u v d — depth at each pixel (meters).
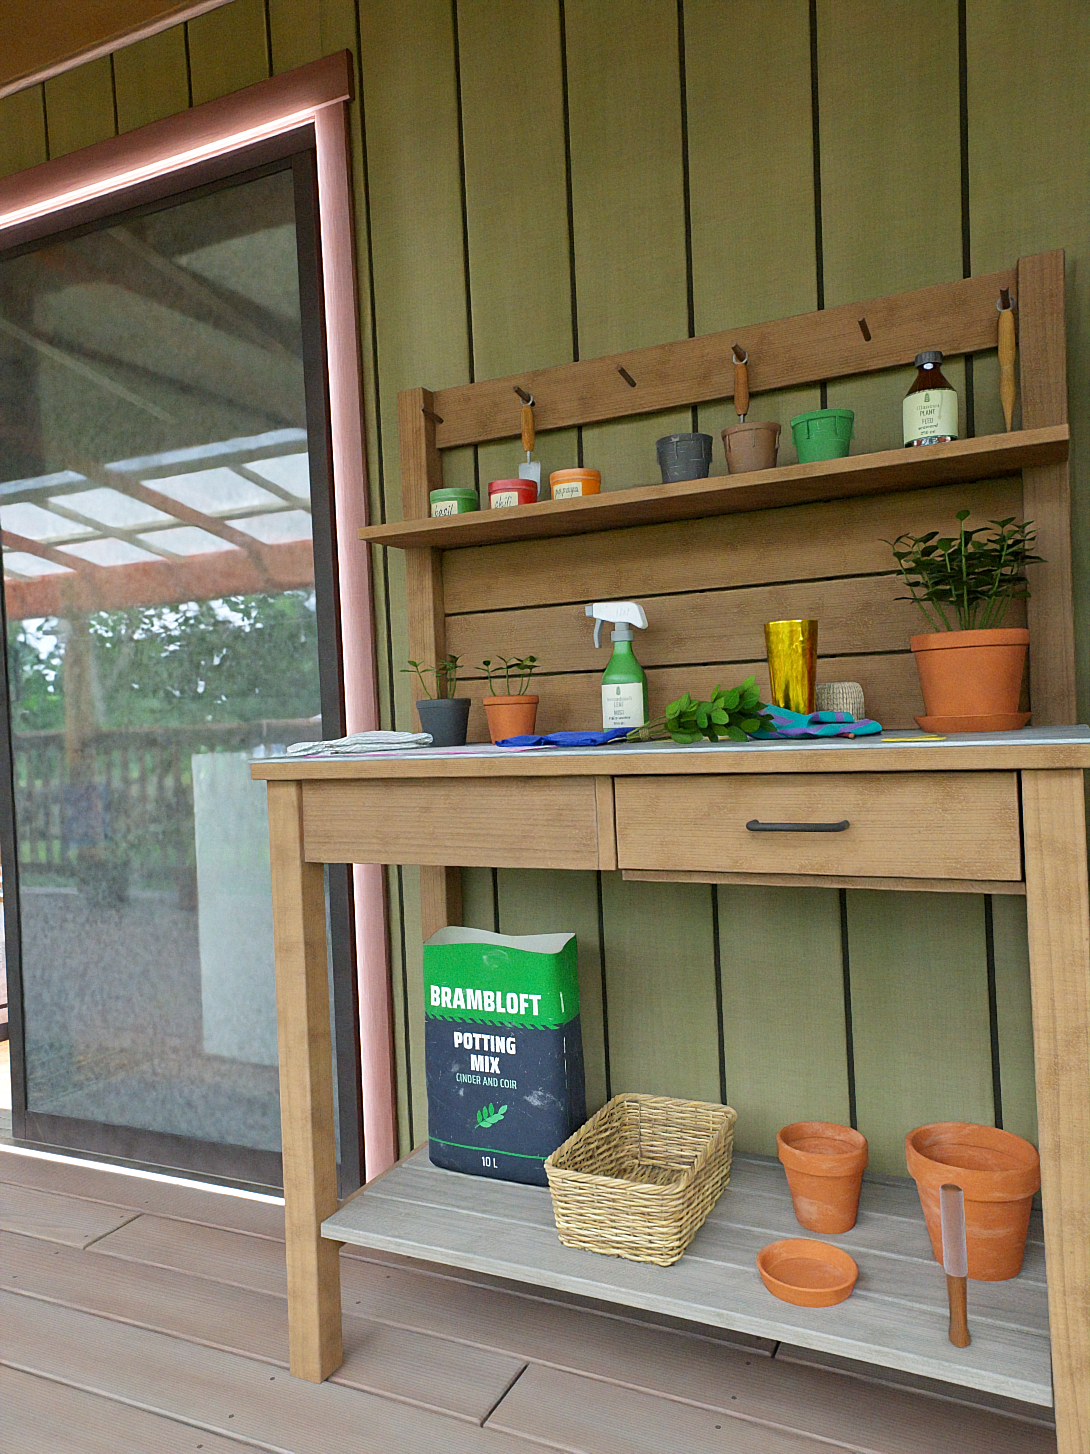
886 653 1.555
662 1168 1.610
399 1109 1.965
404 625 1.926
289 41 1.993
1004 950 1.499
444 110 1.853
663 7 1.675
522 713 1.647
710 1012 1.693
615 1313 1.639
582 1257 1.378
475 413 1.816
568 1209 1.442
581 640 1.744
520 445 1.809
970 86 1.486
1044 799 1.068
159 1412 1.469
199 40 2.086
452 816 1.387
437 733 1.692
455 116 1.844
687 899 1.703
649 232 1.696
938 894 1.535
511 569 1.798
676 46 1.667
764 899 1.648
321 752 1.513
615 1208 1.491
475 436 1.818
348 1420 1.426
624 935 1.754
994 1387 1.119
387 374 1.923
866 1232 1.414
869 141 1.545
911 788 1.131
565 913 1.801
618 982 1.761
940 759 1.091
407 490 1.843
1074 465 1.442
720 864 1.226
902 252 1.530
